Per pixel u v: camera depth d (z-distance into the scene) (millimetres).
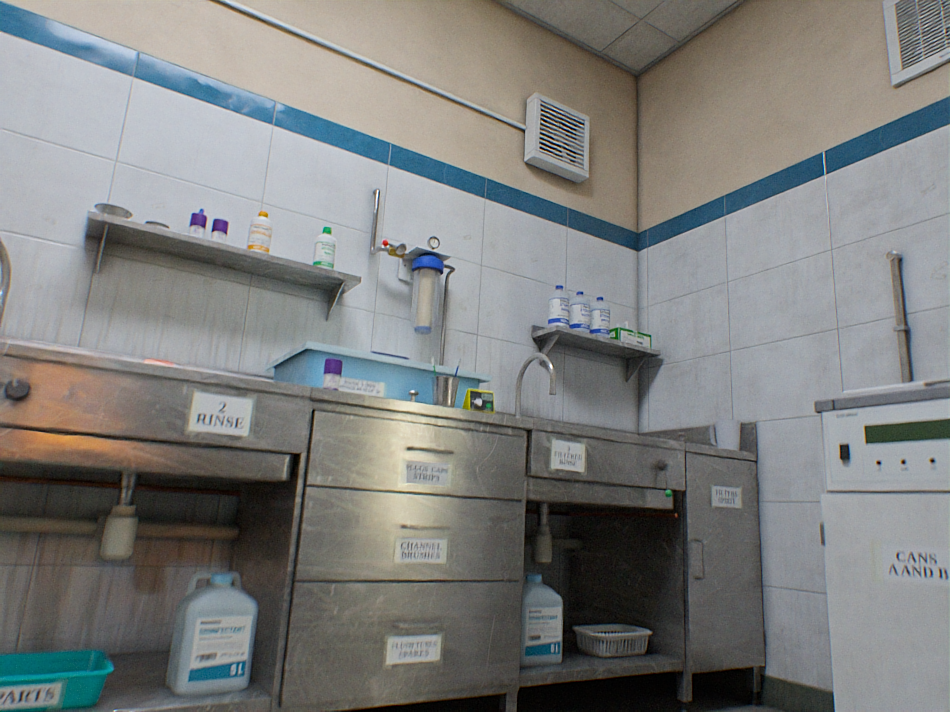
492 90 2972
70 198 1988
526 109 3048
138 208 2085
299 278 2254
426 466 1784
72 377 1379
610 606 2498
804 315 2472
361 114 2586
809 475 2349
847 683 1411
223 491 2038
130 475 1705
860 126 2420
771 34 2835
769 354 2569
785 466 2432
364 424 1710
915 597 1331
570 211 3092
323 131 2478
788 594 2339
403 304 2532
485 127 2912
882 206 2295
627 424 3049
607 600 2516
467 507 1829
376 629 1634
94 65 2089
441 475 1803
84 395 1385
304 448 1633
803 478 2366
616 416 3021
